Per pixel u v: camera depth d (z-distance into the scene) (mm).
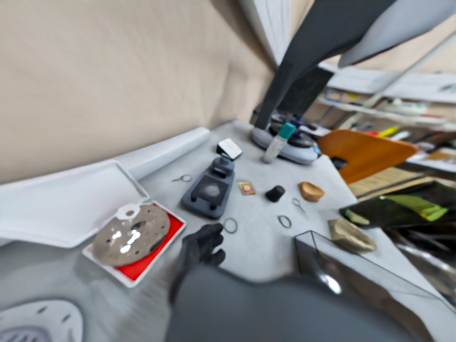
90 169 131
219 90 417
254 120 1192
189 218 201
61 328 118
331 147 662
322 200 346
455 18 974
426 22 276
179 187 241
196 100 332
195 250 94
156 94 228
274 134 488
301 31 340
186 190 241
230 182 268
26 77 136
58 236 134
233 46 385
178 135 319
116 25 164
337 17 316
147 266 147
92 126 177
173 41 221
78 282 134
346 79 1144
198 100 339
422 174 986
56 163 170
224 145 362
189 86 288
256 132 499
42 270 137
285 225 246
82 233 146
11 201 111
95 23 153
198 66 289
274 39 561
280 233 229
